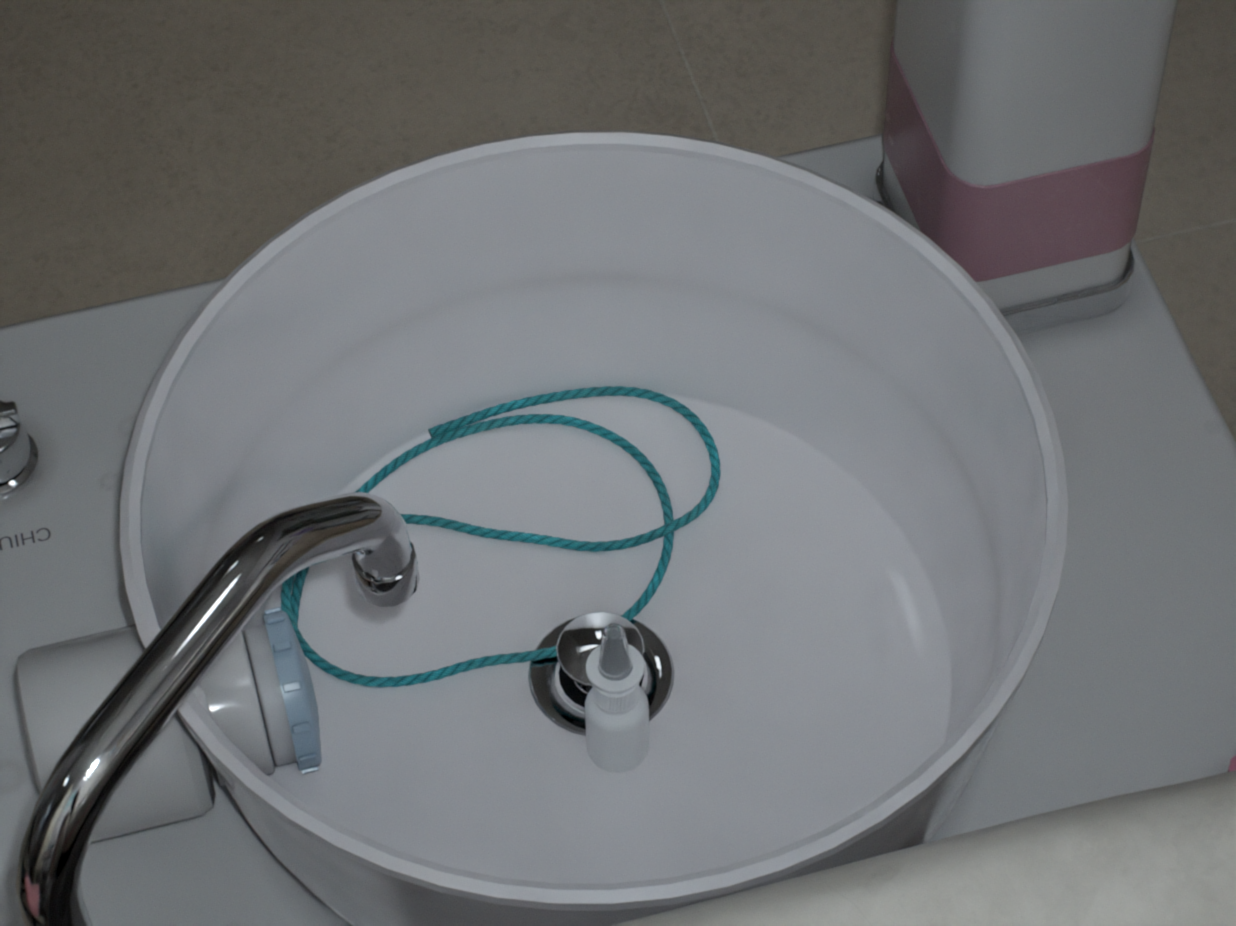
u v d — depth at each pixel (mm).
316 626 1442
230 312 1362
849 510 1474
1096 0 1366
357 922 1289
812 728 1402
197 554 1366
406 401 1486
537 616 1443
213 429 1373
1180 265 1934
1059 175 1461
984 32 1371
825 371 1462
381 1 2092
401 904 1218
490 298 1469
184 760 1309
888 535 1462
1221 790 952
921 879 927
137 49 2069
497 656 1423
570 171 1422
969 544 1402
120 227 1970
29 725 1301
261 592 1054
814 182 1390
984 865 930
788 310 1452
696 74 2044
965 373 1370
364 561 1138
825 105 2025
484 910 1187
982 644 1374
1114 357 1548
